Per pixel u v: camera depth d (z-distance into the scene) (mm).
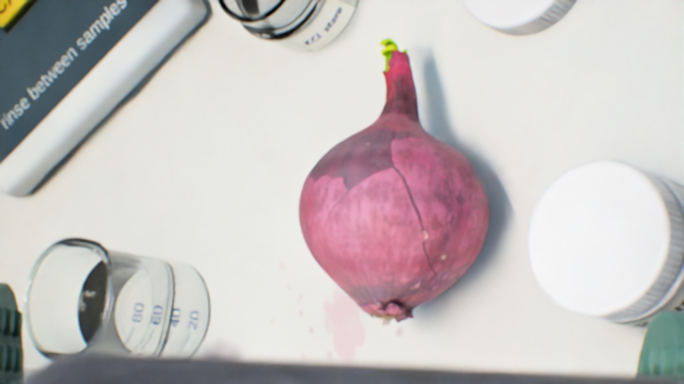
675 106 550
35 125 733
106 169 734
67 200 748
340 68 652
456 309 596
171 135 710
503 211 589
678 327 148
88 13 712
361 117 640
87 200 739
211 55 701
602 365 552
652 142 554
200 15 696
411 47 630
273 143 669
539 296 573
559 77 583
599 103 570
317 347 636
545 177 580
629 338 547
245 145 679
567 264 516
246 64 687
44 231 755
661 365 150
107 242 725
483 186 597
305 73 664
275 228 661
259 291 661
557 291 517
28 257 759
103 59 711
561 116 580
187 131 704
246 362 63
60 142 732
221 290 675
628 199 506
